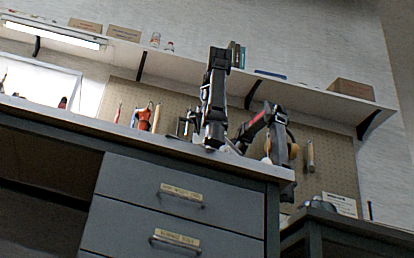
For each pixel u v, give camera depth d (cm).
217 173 140.5
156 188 133.5
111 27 243.2
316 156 223.7
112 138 144.3
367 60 272.2
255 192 135.6
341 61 269.6
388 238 143.8
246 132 200.3
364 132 232.2
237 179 139.9
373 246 143.2
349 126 240.2
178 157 143.3
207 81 186.7
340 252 162.9
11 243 186.6
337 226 146.2
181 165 141.1
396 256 141.9
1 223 191.3
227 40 271.7
